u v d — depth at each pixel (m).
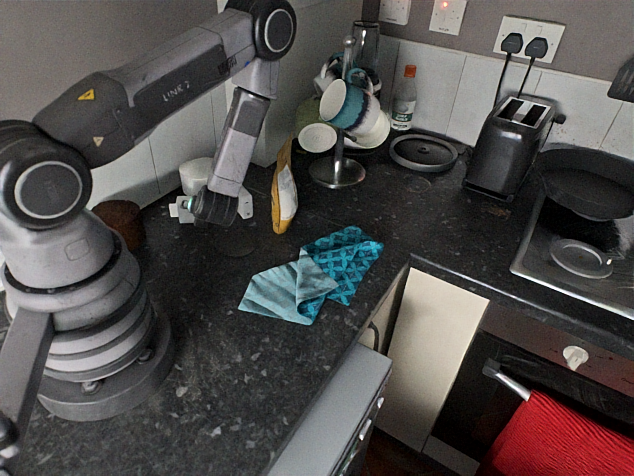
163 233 0.936
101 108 0.460
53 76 0.737
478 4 1.144
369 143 1.110
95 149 0.474
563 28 1.046
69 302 0.502
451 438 1.221
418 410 1.239
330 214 1.024
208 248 0.906
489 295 0.876
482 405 1.082
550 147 1.224
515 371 0.967
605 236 1.007
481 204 1.092
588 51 1.071
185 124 1.029
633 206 1.032
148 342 0.625
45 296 0.493
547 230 1.014
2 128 0.447
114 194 0.927
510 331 0.922
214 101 1.085
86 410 0.587
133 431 0.599
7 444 0.368
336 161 1.133
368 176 1.171
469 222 1.028
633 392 0.840
